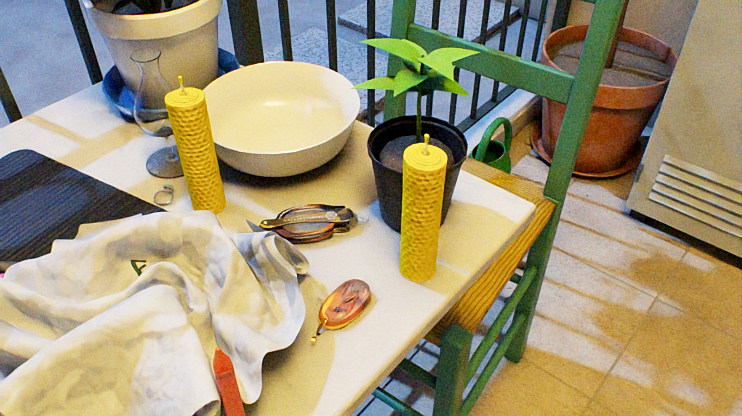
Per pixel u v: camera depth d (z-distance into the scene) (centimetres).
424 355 133.6
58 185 62.6
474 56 99.9
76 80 216.4
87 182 62.9
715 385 127.9
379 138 57.1
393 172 52.1
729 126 132.3
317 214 57.7
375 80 50.7
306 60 219.4
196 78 70.0
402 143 56.4
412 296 52.5
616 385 128.1
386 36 233.2
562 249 156.1
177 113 52.2
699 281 148.2
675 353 133.6
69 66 223.4
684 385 127.9
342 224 58.1
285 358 48.1
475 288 89.1
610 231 160.6
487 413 123.7
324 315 50.0
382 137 57.4
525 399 125.9
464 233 57.9
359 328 50.1
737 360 132.2
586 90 90.9
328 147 59.8
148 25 62.7
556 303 143.6
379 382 48.0
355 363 47.8
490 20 240.8
